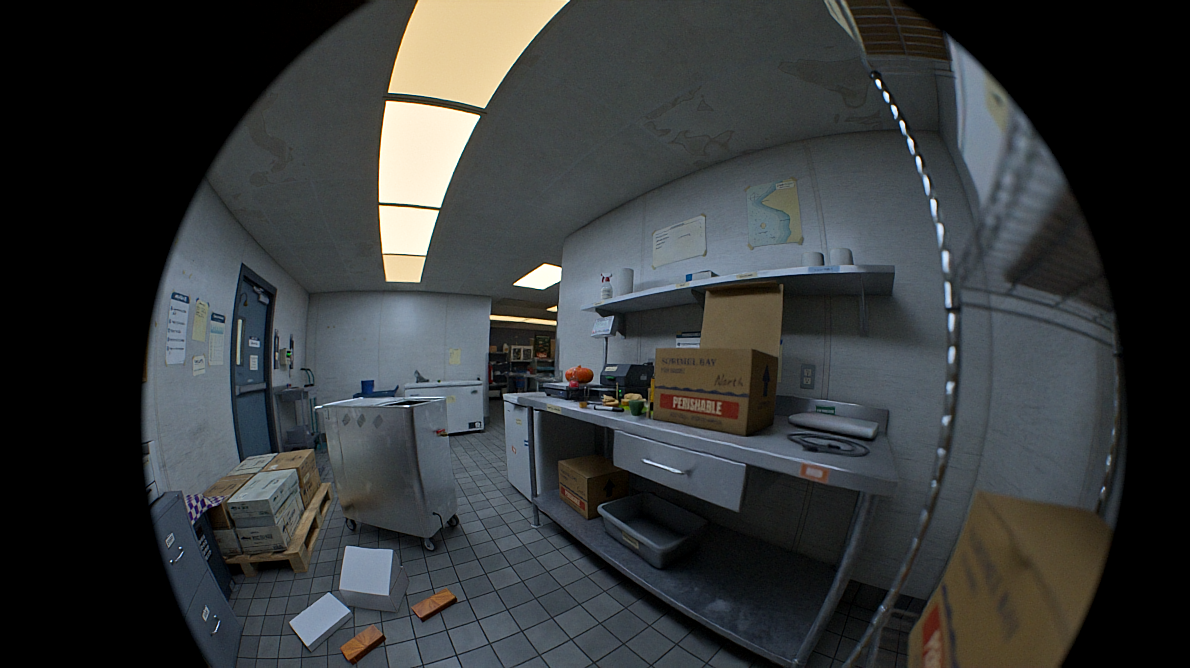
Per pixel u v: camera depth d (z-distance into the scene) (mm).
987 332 533
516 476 2302
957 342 231
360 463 1194
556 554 1559
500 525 1799
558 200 1851
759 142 1048
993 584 92
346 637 568
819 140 855
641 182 1629
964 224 482
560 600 1187
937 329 719
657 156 1322
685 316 1665
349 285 2688
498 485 2460
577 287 2456
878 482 453
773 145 1042
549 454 1963
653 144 1207
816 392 1171
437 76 436
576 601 1193
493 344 8755
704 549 1313
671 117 964
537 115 907
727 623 830
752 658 840
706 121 963
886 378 925
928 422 794
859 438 811
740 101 768
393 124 606
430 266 2860
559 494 1826
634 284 1942
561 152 1261
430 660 674
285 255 1168
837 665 693
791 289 1101
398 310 3612
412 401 1518
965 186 382
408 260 2488
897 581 302
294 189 554
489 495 2235
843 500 1094
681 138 1132
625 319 2031
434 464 1429
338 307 2814
